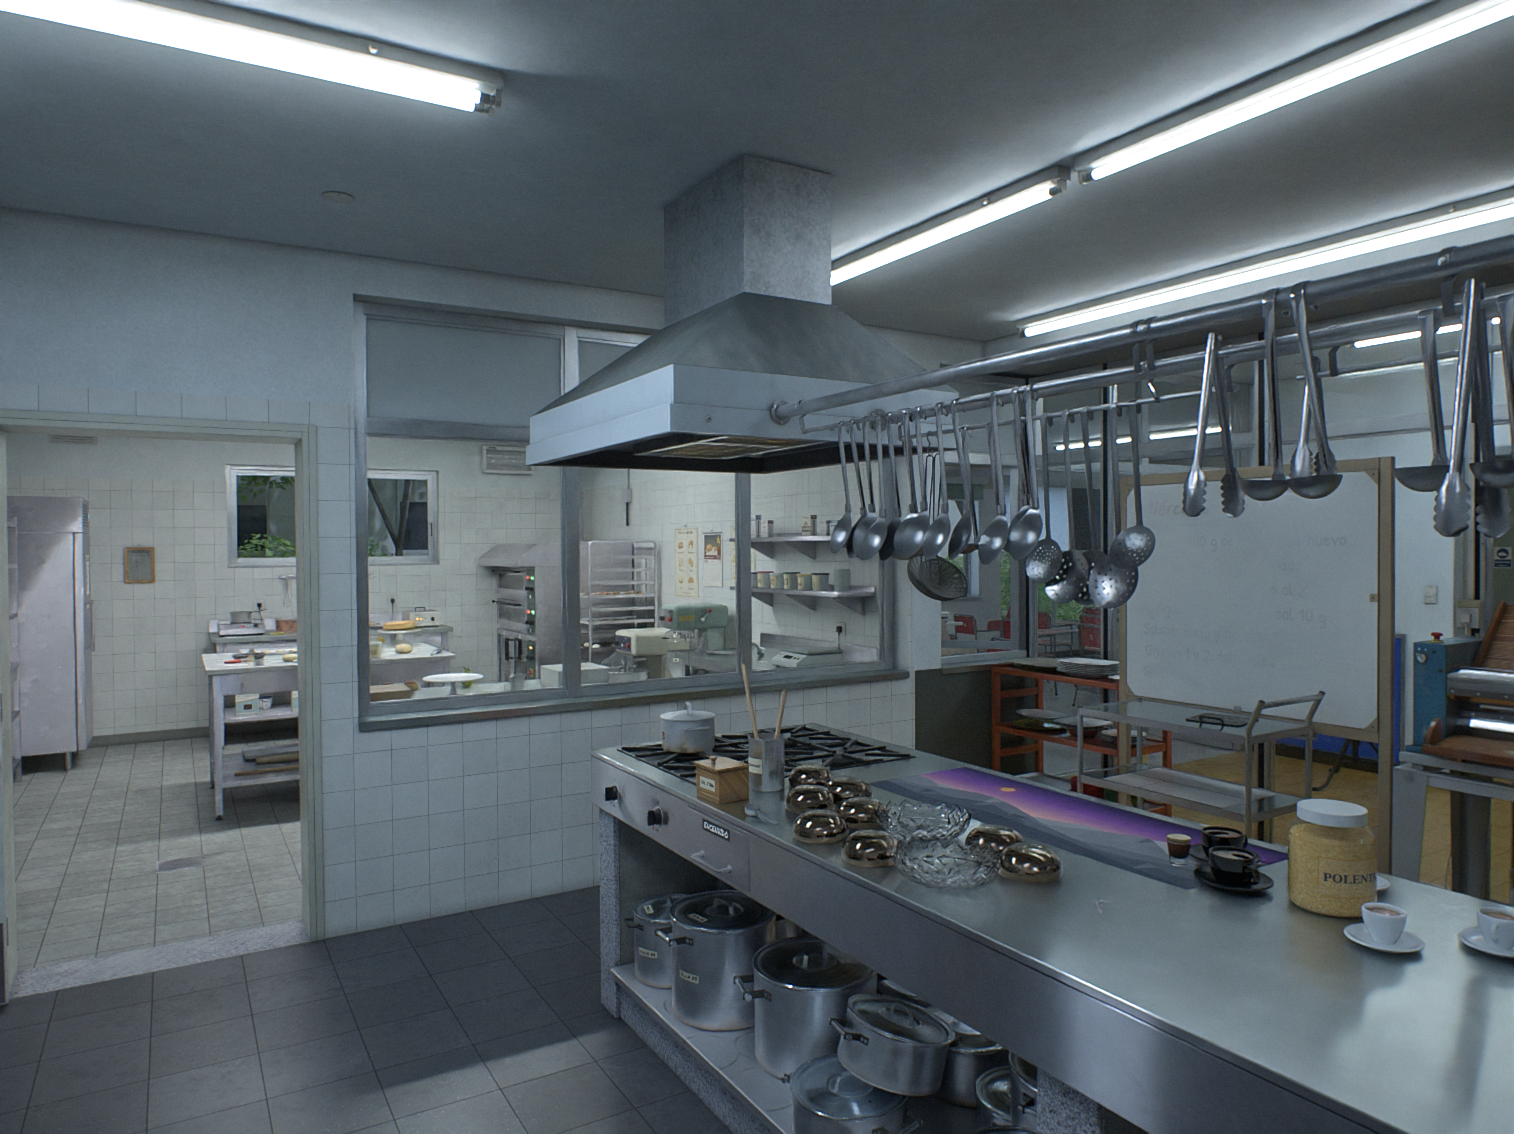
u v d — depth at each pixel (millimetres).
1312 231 3781
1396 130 2849
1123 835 2315
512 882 4374
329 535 3966
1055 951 1659
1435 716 3704
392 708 4226
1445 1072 1259
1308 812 1833
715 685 5025
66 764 7031
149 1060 3012
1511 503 8904
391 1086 2868
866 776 2938
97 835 5416
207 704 8290
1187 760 7133
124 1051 3066
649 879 3345
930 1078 2285
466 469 9414
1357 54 2322
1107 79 2536
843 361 3011
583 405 3226
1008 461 6132
